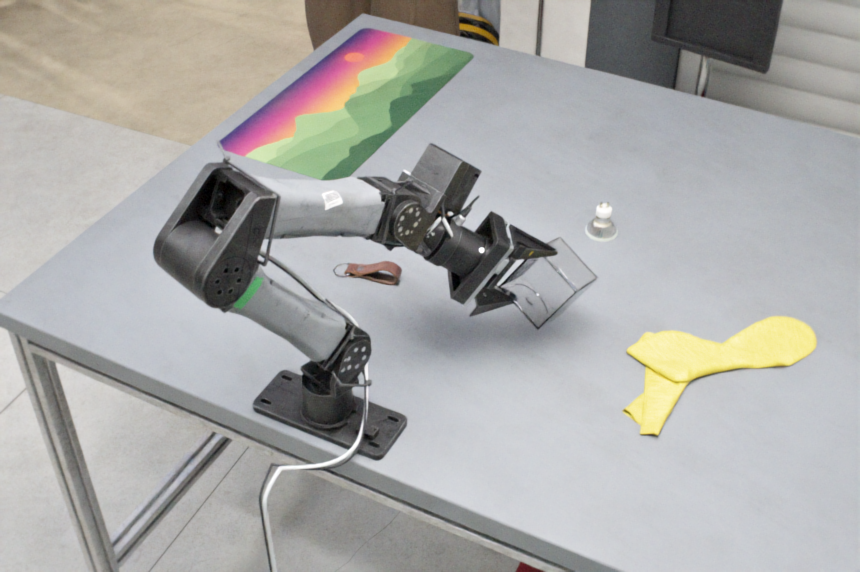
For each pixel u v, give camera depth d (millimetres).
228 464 2388
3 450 2409
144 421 2483
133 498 2311
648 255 1628
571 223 1688
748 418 1374
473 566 2187
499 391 1410
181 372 1432
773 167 1814
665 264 1612
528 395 1405
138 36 3938
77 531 1855
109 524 2257
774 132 1899
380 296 1553
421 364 1447
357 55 2098
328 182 1187
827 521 1249
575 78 2037
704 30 2185
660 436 1351
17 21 4043
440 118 1923
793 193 1756
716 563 1205
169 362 1446
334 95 1981
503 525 1251
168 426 2472
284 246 1640
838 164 1823
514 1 2599
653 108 1956
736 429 1360
